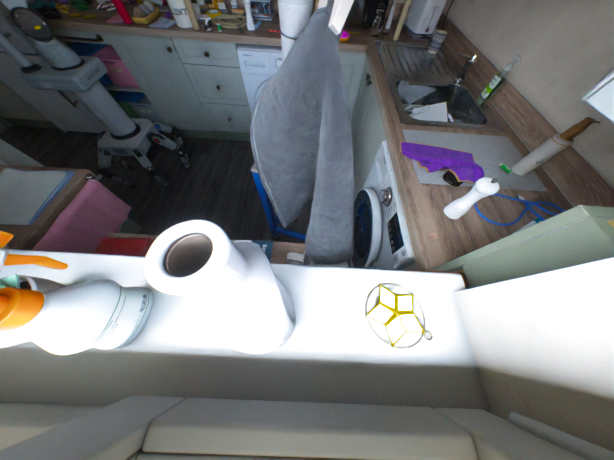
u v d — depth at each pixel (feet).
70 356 0.828
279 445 0.501
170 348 0.859
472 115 3.227
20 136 6.452
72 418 0.649
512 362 0.735
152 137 4.892
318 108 0.643
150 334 0.882
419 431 0.531
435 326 0.955
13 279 0.744
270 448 0.498
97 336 0.697
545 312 0.645
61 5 4.225
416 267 1.960
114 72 4.995
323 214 0.939
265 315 0.396
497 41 3.237
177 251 0.275
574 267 0.582
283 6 1.527
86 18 4.156
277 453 0.495
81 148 6.309
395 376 0.847
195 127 6.196
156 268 0.234
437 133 2.694
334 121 0.623
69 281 0.978
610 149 1.942
